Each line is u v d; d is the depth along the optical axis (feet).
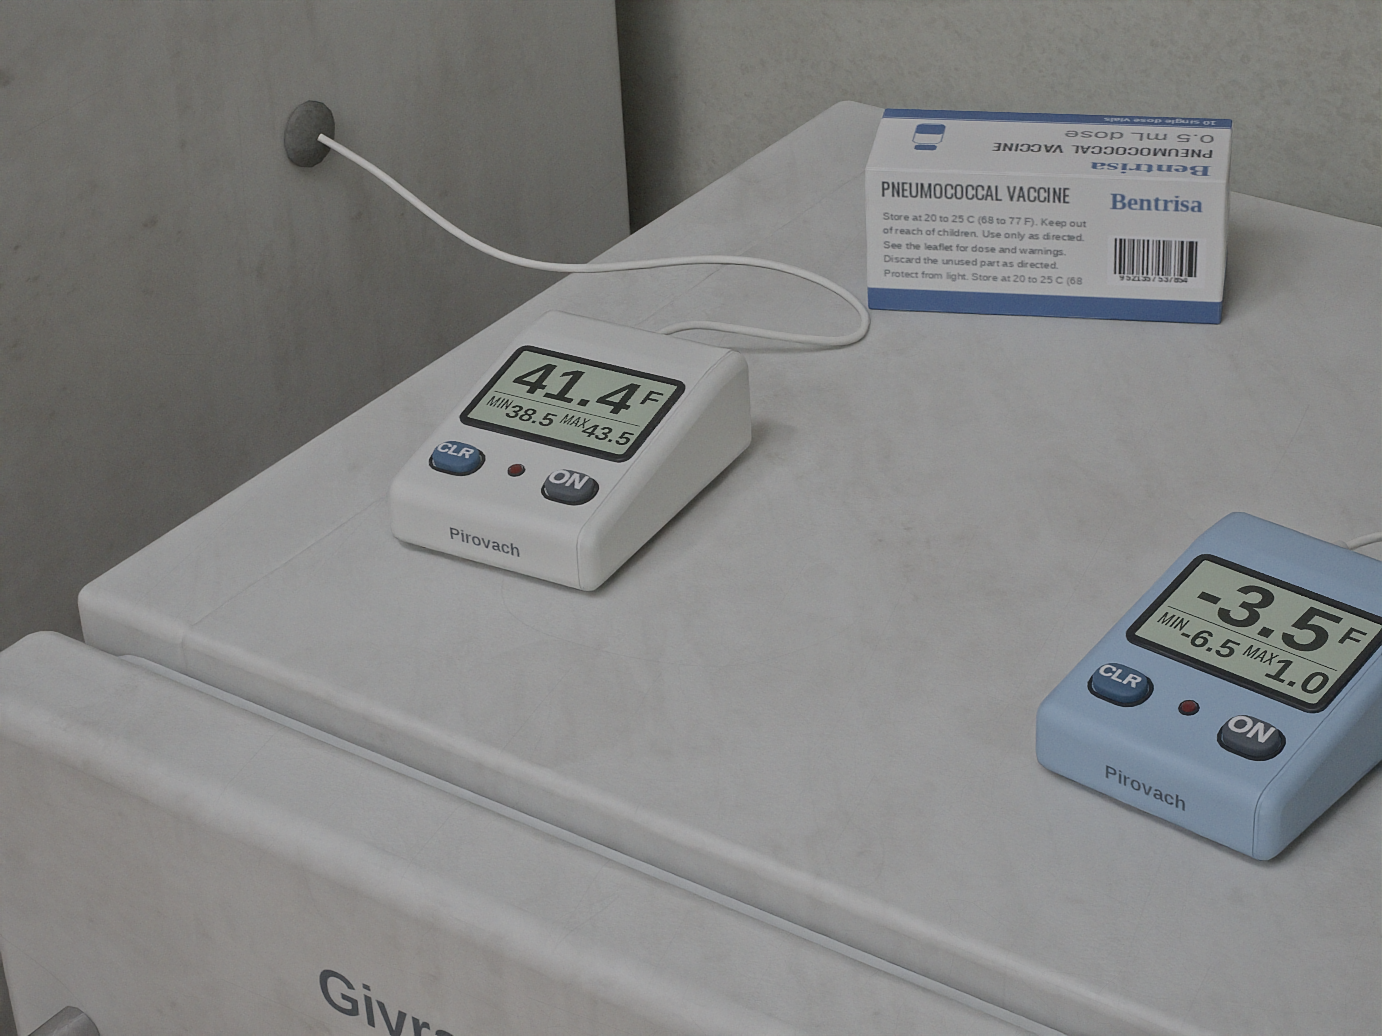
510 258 3.837
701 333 3.666
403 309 4.229
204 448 3.974
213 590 3.236
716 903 2.772
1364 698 2.793
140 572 3.273
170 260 3.828
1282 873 2.751
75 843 3.104
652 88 4.715
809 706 3.005
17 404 3.682
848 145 4.092
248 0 3.816
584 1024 2.738
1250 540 2.973
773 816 2.858
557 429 3.270
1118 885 2.748
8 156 3.562
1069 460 3.376
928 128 3.682
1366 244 3.777
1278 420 3.427
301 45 3.917
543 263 3.821
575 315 3.438
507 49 4.260
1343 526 3.234
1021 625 3.107
